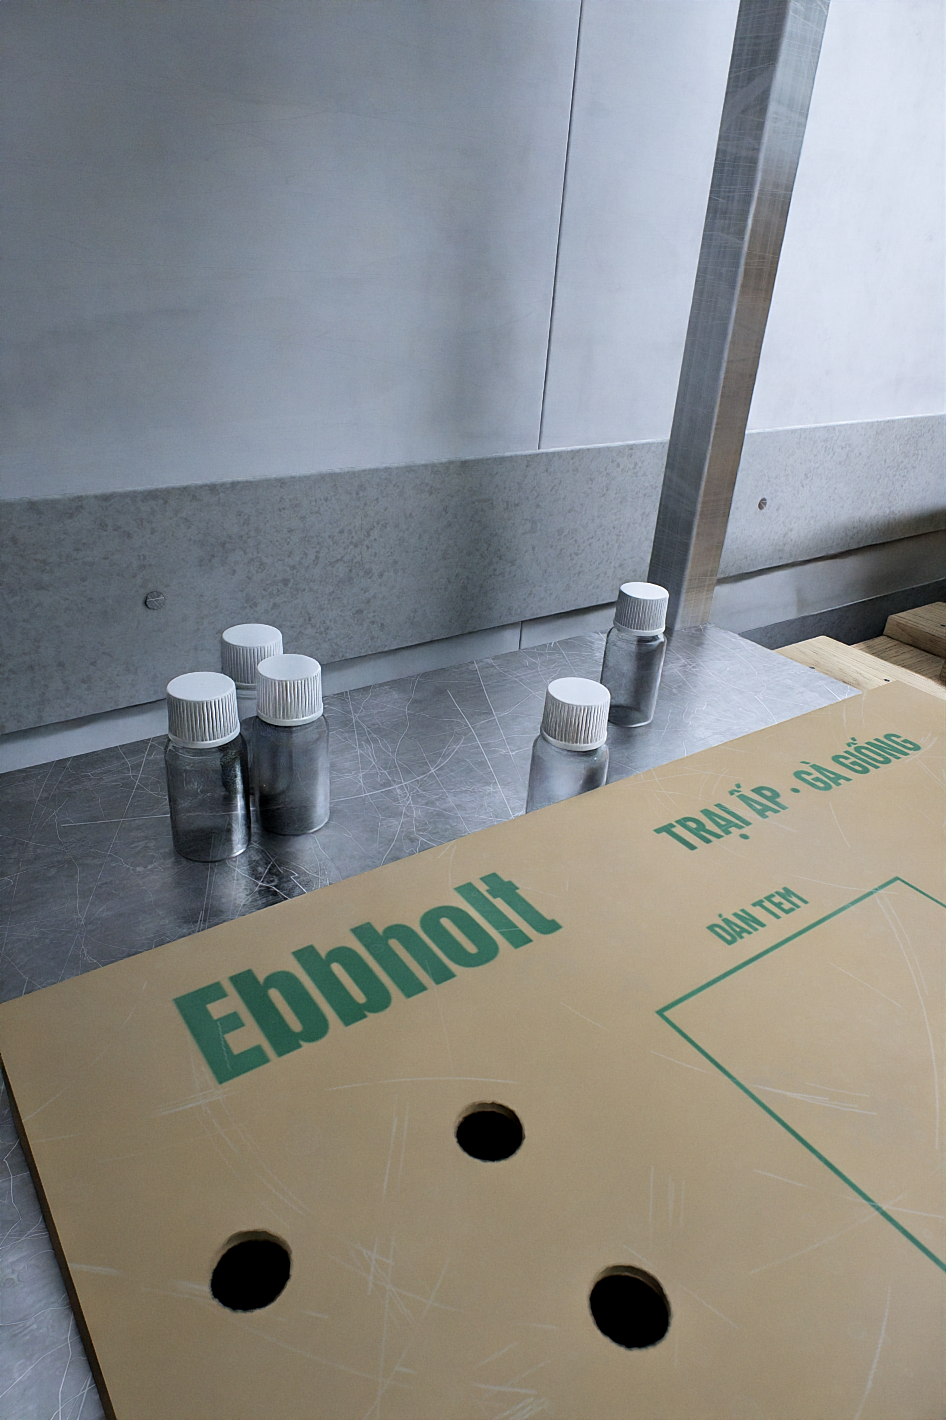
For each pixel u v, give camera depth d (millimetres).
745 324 598
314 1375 191
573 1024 280
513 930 317
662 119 650
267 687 398
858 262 832
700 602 692
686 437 640
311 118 517
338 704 550
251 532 591
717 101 671
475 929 316
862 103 755
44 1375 227
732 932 323
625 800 394
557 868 349
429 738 521
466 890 334
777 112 542
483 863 349
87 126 458
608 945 313
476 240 606
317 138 523
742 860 361
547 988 293
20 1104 244
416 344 611
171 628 586
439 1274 211
